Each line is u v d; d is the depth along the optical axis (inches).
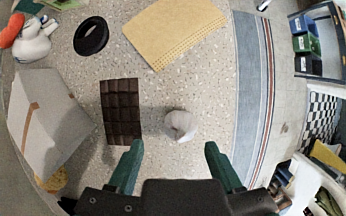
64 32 6.26
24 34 3.07
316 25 24.64
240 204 2.05
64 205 9.33
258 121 47.19
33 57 4.98
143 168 9.42
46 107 4.85
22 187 5.77
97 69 7.35
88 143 8.72
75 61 7.04
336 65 21.76
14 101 3.53
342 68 14.87
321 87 33.77
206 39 7.18
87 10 6.01
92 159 9.13
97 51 6.82
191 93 8.06
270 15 35.18
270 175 57.10
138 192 10.18
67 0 4.52
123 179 3.20
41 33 4.76
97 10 6.13
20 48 3.42
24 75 3.67
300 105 46.55
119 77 7.59
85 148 8.84
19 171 6.24
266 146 50.84
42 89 4.95
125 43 7.04
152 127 8.55
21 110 3.77
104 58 7.19
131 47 7.14
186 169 9.57
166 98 8.08
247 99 44.55
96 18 5.57
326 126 52.35
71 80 7.38
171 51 6.63
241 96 44.17
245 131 48.04
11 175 4.59
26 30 3.01
